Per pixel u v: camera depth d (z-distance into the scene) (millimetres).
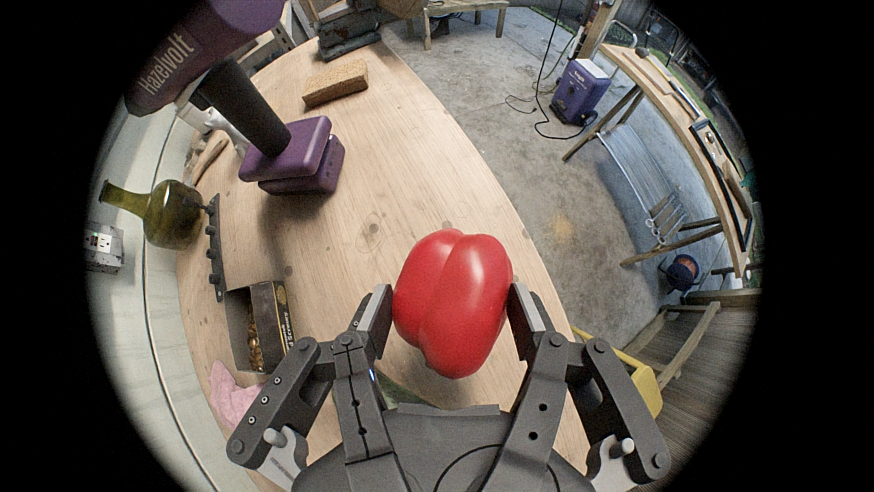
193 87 65
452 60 1405
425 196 224
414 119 245
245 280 230
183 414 143
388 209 225
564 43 1407
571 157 1147
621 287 970
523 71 1326
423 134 239
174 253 265
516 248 205
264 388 53
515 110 1247
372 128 249
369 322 87
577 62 776
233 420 156
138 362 109
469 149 230
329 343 80
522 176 1153
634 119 1156
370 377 60
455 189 222
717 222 396
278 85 308
